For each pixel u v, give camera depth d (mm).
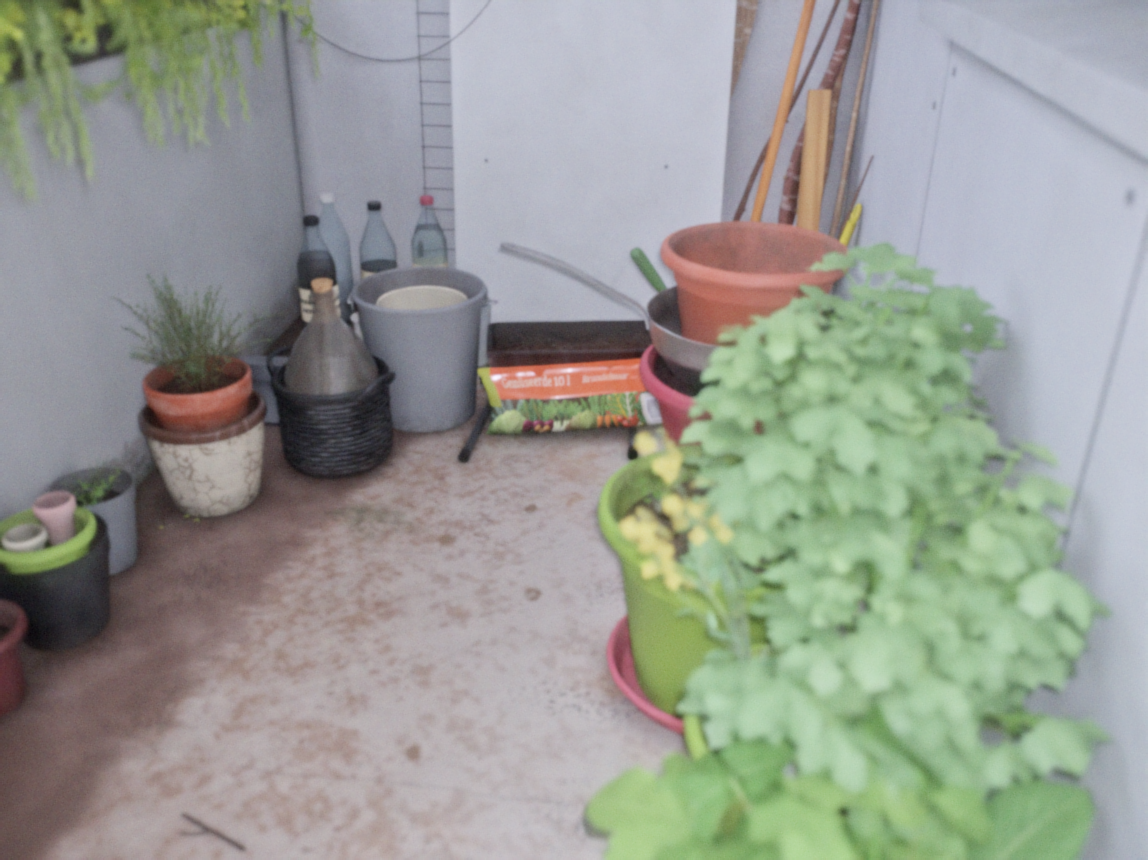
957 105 1508
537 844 1202
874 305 1319
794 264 1884
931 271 1191
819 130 2309
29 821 1226
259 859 1181
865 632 835
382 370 1992
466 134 2436
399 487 1915
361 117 2548
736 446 1107
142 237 1877
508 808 1249
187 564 1693
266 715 1386
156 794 1264
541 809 1248
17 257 1527
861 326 1253
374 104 2530
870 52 2276
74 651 1499
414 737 1352
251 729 1363
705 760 929
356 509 1846
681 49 2315
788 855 709
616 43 2326
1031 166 1168
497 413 2071
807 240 1857
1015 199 1218
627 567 1314
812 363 1017
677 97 2353
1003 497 998
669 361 1784
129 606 1593
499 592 1632
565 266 1794
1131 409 877
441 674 1461
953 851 883
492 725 1372
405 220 2653
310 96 2539
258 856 1184
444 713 1392
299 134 2585
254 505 1856
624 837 845
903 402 1012
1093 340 966
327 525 1799
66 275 1652
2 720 1374
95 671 1461
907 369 1073
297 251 2638
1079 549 970
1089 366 972
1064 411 1027
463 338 2042
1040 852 866
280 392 1882
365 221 2667
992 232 1301
